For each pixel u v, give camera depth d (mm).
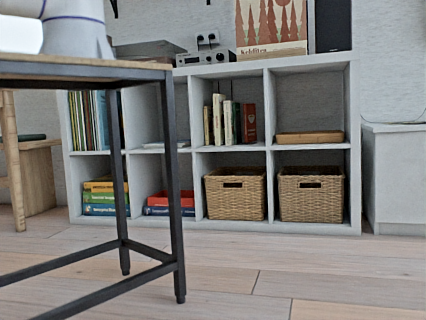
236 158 2045
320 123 1891
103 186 1903
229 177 1682
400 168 1442
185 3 2016
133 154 1833
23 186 2104
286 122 1941
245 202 1688
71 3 867
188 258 1381
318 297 1041
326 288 1091
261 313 974
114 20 2152
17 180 1820
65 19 869
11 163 1796
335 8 1538
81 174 1981
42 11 858
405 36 1730
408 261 1248
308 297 1044
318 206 1589
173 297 1087
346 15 1526
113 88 1156
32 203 2168
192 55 1702
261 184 1656
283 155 1968
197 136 1725
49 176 2310
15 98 2432
